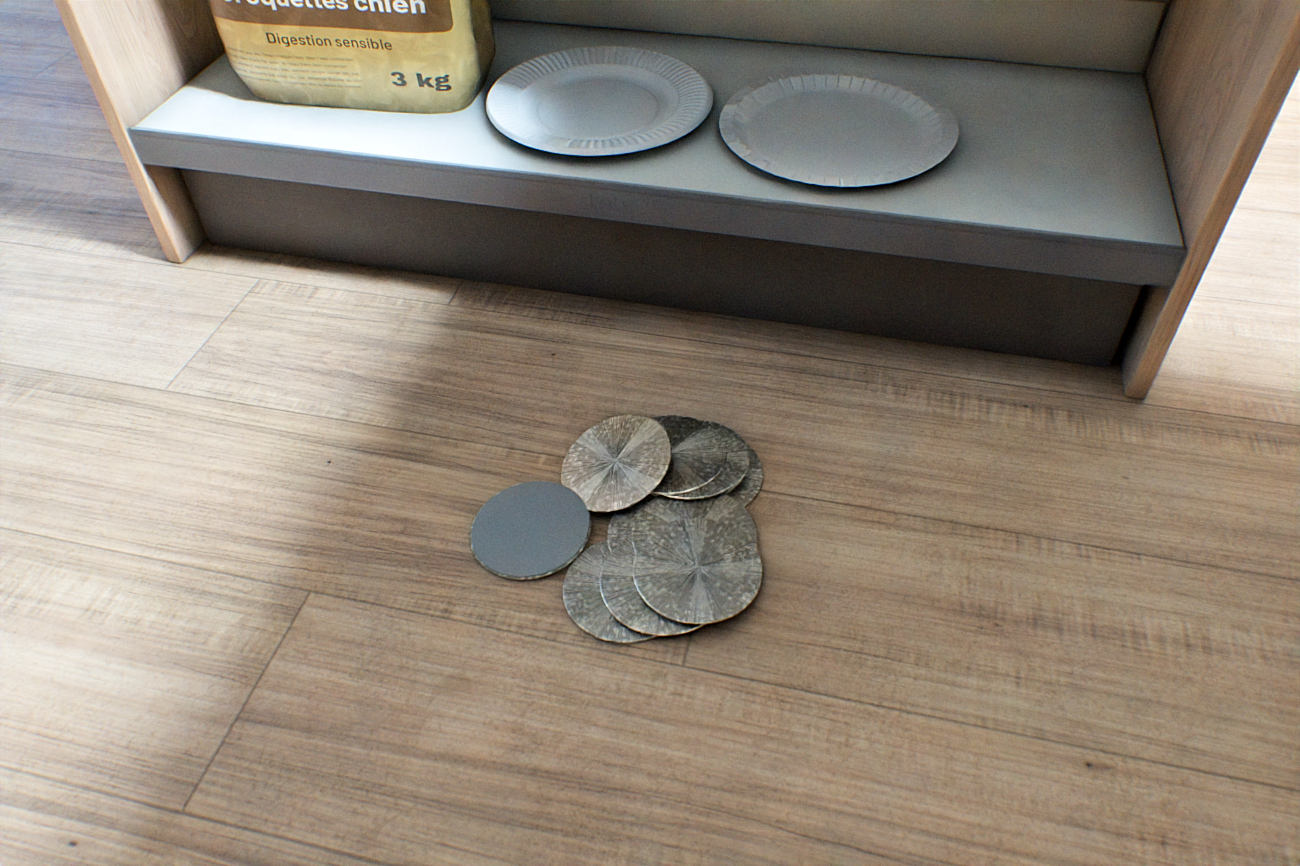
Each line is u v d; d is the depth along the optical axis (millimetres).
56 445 900
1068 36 1021
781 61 1067
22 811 658
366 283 1066
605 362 968
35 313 1039
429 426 909
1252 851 627
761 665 727
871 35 1067
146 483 865
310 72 977
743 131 955
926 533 811
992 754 675
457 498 847
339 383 953
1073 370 949
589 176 907
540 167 920
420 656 737
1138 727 688
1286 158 1215
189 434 907
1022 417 905
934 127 946
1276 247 1084
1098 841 633
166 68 1023
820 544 805
